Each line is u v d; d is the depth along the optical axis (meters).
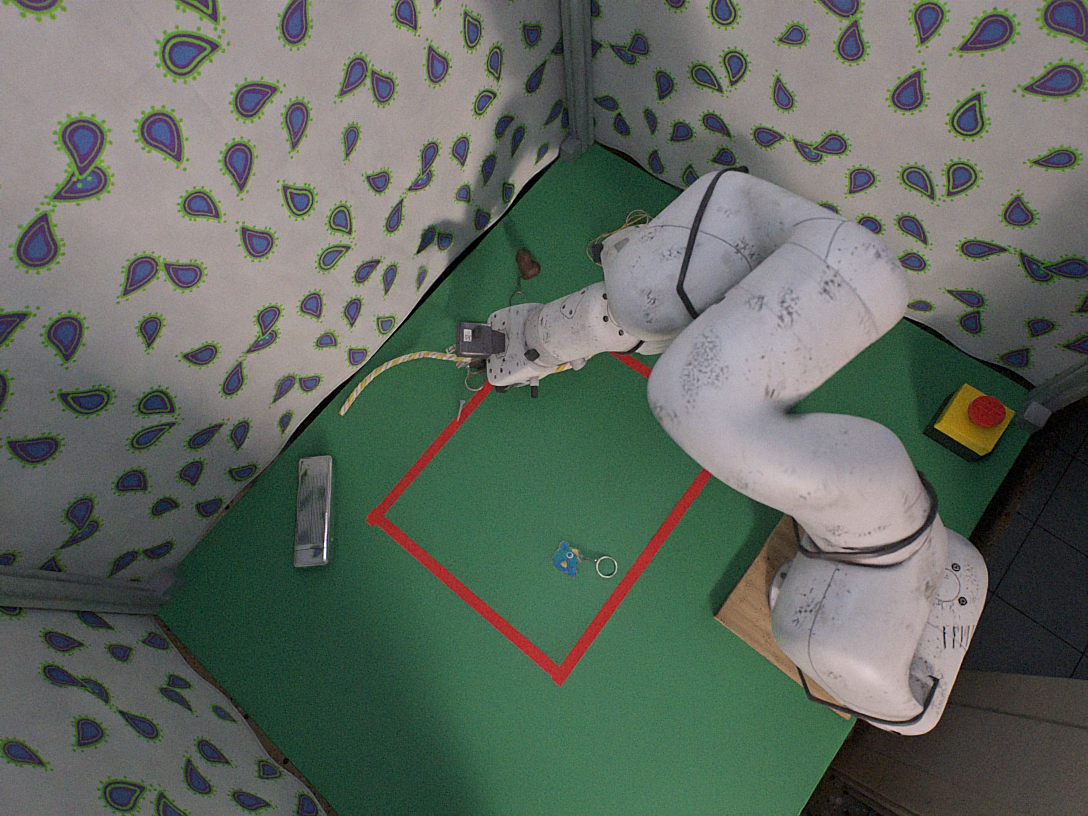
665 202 1.050
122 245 0.583
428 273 1.011
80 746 0.583
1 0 0.415
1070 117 0.596
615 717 0.796
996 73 0.614
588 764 0.781
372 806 0.786
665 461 0.902
